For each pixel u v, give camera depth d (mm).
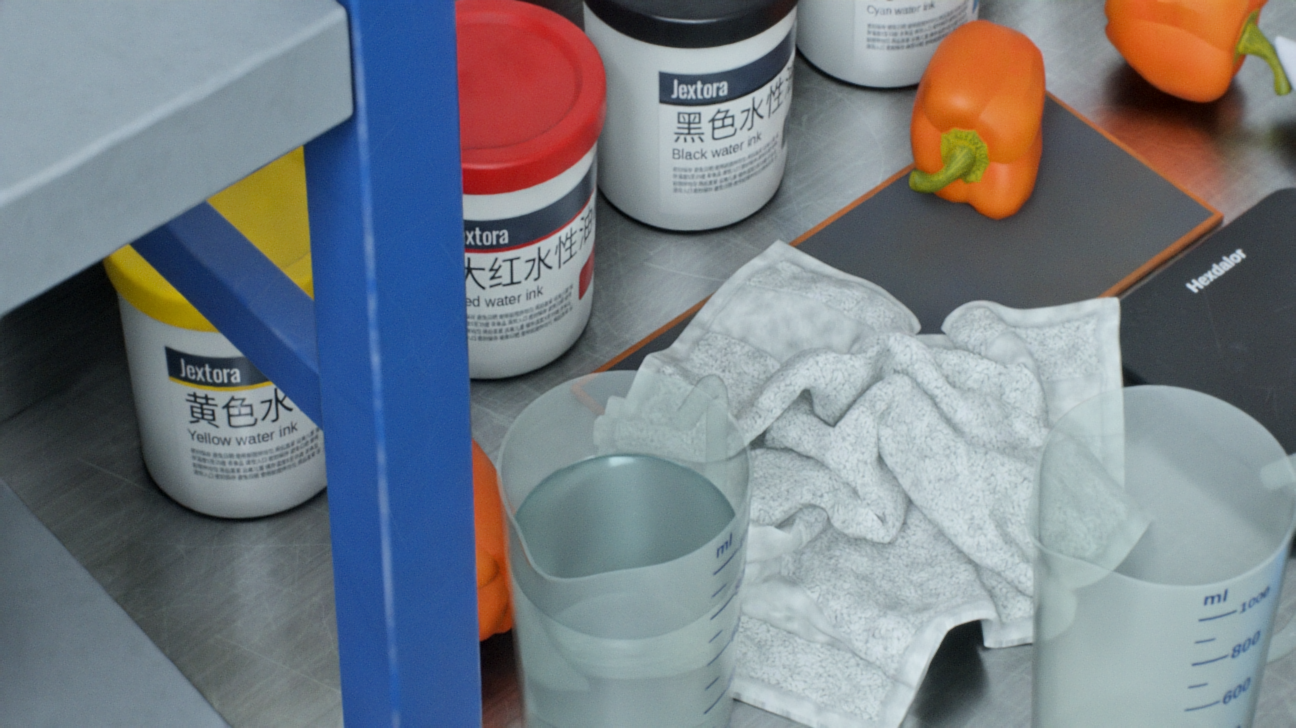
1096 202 1764
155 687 1269
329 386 1084
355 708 1163
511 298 1639
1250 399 1633
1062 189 1772
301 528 1597
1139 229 1748
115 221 947
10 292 931
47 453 1634
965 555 1564
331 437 1097
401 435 1077
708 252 1741
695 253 1741
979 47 1730
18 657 1280
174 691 1267
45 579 1309
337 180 1026
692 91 1696
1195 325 1672
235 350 1536
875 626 1518
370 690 1148
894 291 1714
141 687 1269
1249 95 1834
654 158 1726
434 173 1033
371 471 1083
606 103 1637
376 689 1143
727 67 1691
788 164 1793
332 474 1107
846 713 1507
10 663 1278
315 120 986
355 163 1012
